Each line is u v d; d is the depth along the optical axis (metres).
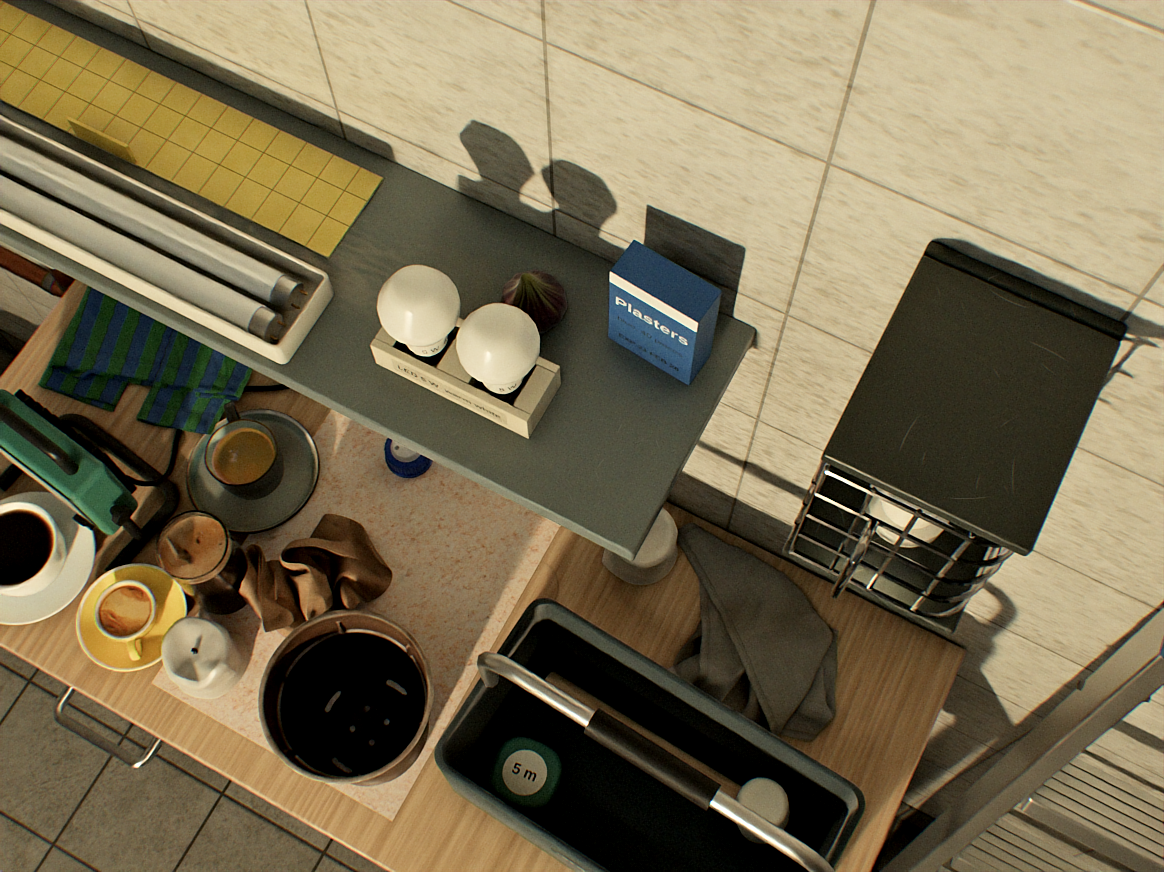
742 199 0.923
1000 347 0.823
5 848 2.240
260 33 1.060
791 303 1.008
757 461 1.289
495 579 1.467
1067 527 1.092
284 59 1.077
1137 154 0.705
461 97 0.992
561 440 1.032
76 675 1.436
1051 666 1.360
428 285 0.958
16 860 2.232
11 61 1.175
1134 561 1.085
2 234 1.112
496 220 1.108
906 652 1.430
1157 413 0.894
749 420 1.219
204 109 1.152
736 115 0.846
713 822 1.359
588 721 1.152
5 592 1.419
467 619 1.450
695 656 1.422
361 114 1.091
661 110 0.881
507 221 1.108
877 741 1.394
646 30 0.819
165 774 2.282
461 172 1.090
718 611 1.437
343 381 1.055
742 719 1.256
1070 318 0.833
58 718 1.503
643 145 0.927
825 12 0.730
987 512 0.783
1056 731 1.238
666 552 1.400
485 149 1.039
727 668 1.406
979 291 0.839
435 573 1.471
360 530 1.481
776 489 1.324
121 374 1.563
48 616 1.440
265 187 1.121
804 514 0.890
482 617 1.451
